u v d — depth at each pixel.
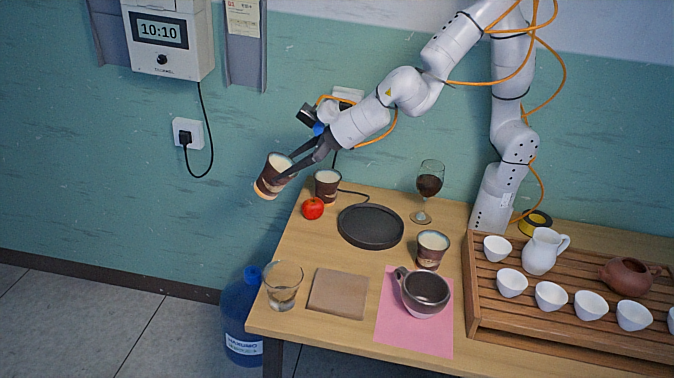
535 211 1.367
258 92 1.373
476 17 0.884
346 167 1.464
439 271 1.191
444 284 1.059
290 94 1.359
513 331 0.991
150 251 1.833
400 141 1.382
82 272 1.975
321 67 1.298
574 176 1.350
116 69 1.412
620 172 1.320
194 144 1.473
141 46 1.230
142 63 1.257
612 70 1.174
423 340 1.014
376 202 1.405
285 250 1.202
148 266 1.884
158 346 1.770
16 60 1.455
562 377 0.973
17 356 1.691
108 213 1.756
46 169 1.686
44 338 1.758
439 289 1.075
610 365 1.001
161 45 1.218
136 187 1.660
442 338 1.023
